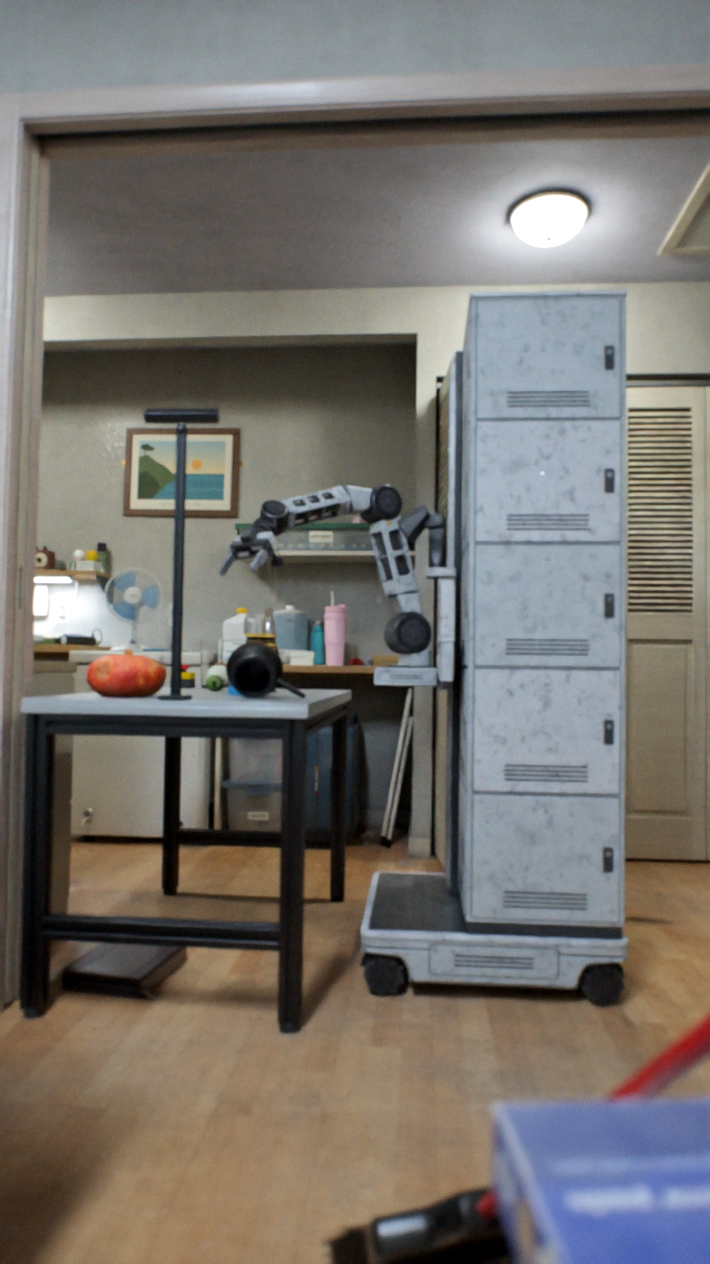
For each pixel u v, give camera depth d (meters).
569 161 2.550
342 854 2.683
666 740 3.307
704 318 3.323
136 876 2.966
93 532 4.139
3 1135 1.322
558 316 1.924
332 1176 1.231
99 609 4.122
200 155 2.547
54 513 4.160
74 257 3.204
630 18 1.725
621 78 1.709
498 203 2.791
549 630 1.899
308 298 3.460
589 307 1.919
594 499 1.902
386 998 1.906
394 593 2.284
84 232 3.015
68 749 2.349
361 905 2.650
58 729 1.781
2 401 1.795
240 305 3.482
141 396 4.146
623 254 3.121
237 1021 1.769
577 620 1.895
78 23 1.826
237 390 4.106
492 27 1.748
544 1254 0.456
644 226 2.919
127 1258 1.051
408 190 2.723
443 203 2.797
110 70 1.815
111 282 3.414
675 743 3.304
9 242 1.808
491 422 1.928
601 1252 0.433
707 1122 0.560
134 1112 1.400
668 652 3.320
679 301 3.334
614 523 1.896
